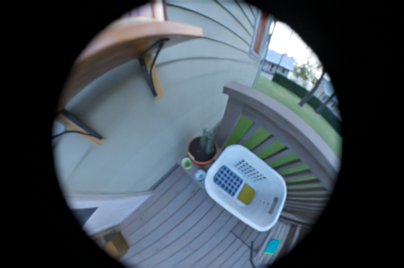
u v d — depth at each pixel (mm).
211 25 157
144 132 353
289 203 370
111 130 205
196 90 448
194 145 513
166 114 404
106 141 200
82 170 121
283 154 267
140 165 441
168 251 369
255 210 295
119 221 443
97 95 109
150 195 756
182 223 611
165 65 222
